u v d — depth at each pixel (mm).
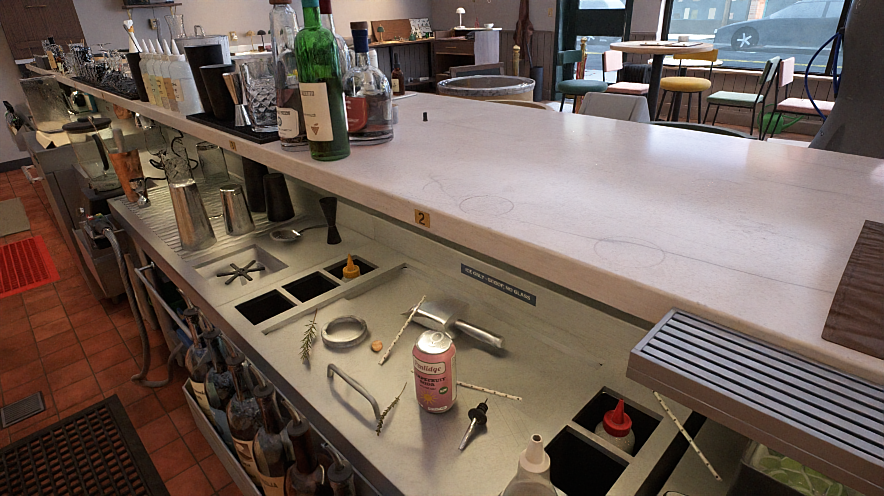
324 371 843
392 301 1062
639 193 677
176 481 1500
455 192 707
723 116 5490
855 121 1052
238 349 966
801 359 373
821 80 4707
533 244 548
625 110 2569
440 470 653
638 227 577
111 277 2379
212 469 1538
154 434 1675
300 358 853
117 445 1621
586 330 862
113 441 1639
